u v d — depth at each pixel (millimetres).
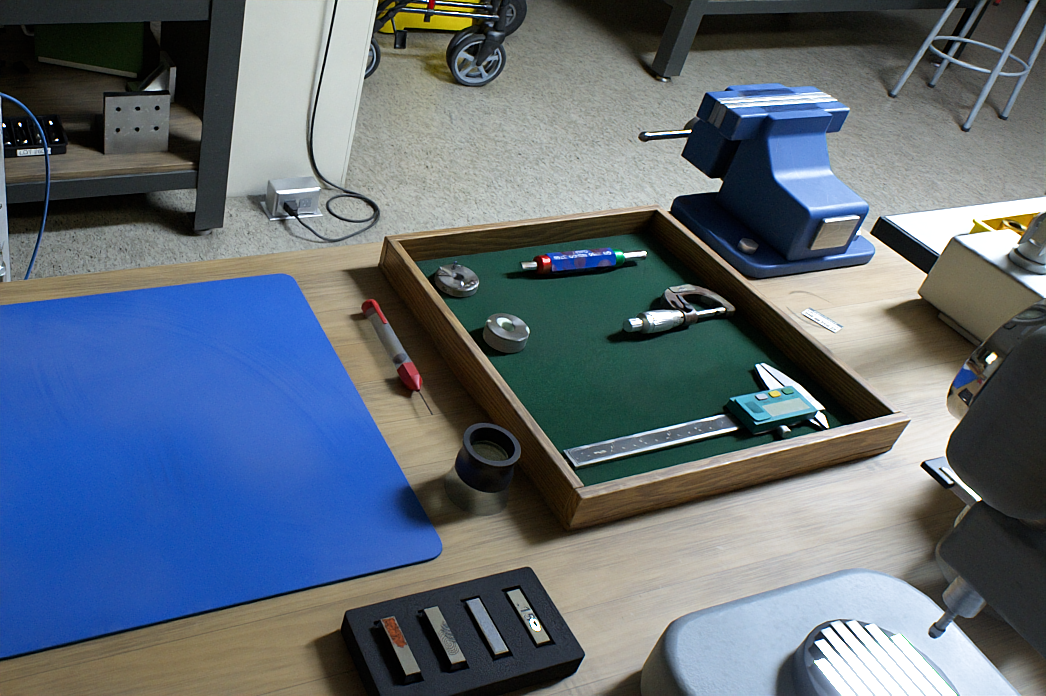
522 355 767
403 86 3305
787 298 892
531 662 534
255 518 611
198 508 612
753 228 951
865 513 680
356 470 654
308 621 559
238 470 642
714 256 873
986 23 4671
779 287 906
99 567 569
